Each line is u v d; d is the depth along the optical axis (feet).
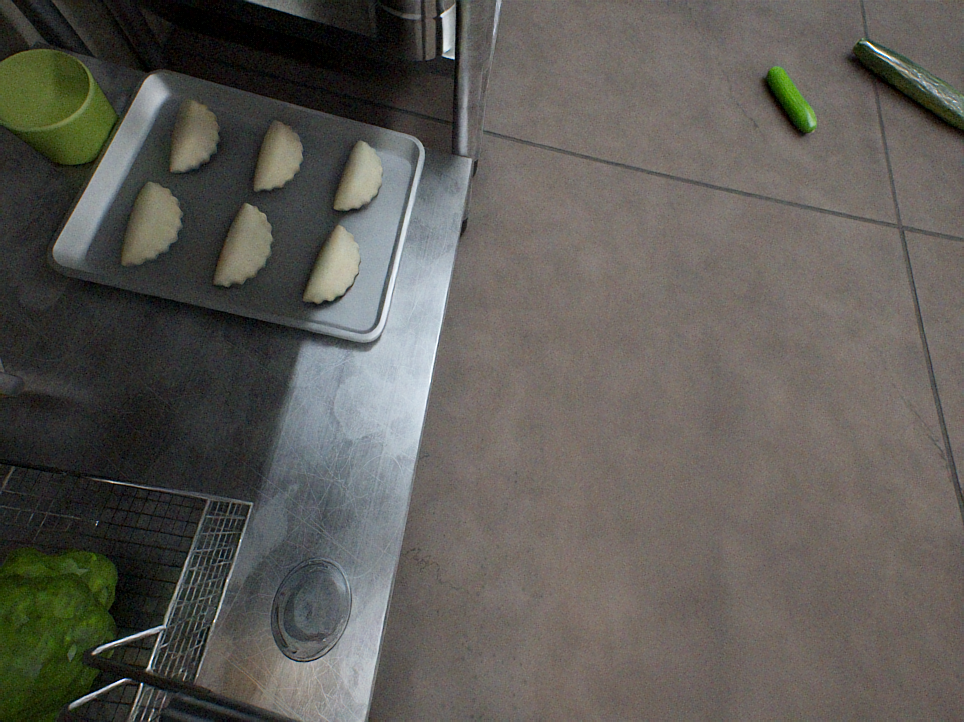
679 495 2.352
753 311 2.765
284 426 1.626
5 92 1.797
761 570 2.275
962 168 3.314
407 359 1.755
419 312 1.825
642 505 2.315
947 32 3.782
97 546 1.456
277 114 2.020
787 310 2.792
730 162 3.141
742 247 2.914
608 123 3.148
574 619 2.112
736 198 3.041
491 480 2.276
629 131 3.143
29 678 1.054
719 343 2.669
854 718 2.114
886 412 2.632
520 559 2.170
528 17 3.406
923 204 3.175
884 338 2.793
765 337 2.714
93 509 1.488
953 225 3.137
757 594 2.236
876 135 3.349
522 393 2.442
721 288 2.797
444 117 3.015
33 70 1.842
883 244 3.029
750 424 2.522
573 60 3.310
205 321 1.723
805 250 2.955
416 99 3.039
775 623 2.203
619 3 3.557
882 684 2.173
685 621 2.162
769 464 2.458
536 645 2.062
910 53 3.668
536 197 2.880
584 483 2.320
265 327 1.739
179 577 1.175
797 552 2.323
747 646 2.157
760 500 2.389
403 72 3.103
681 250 2.860
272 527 1.517
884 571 2.340
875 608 2.277
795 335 2.739
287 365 1.699
